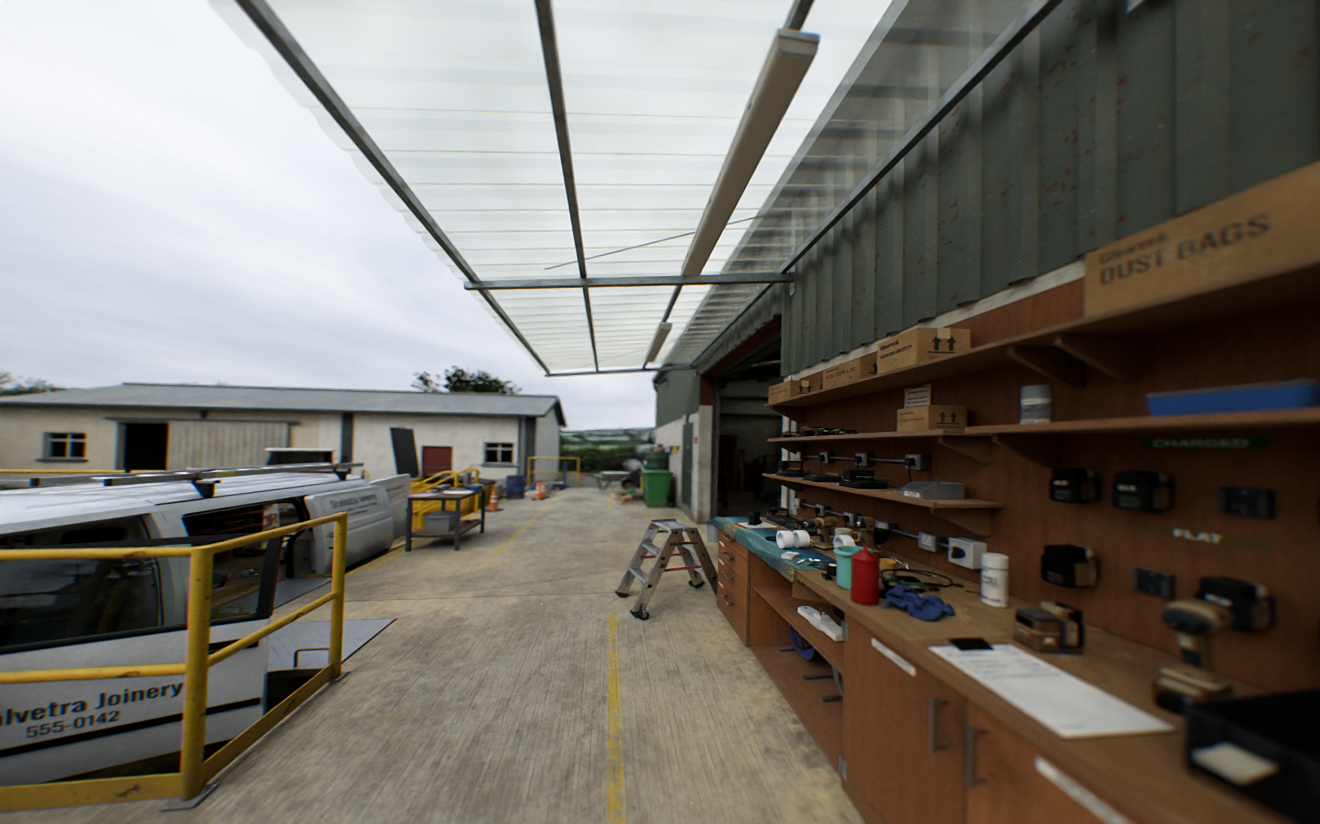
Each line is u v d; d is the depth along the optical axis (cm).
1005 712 74.9
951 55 165.5
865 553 125.6
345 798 131.2
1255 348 84.2
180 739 176.1
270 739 156.8
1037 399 113.1
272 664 209.6
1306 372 77.9
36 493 245.4
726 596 255.7
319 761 146.3
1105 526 108.7
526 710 176.1
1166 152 99.9
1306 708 64.2
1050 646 95.6
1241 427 79.2
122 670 127.4
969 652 94.8
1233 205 71.5
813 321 270.7
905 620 113.1
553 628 255.8
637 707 179.2
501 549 448.7
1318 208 63.0
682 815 126.8
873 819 113.3
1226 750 55.0
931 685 94.6
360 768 143.4
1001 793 77.4
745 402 1196.8
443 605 290.0
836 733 151.7
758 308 371.6
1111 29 111.1
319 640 235.8
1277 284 69.8
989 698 78.0
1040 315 126.7
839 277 242.9
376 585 328.9
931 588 137.3
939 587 141.0
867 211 212.8
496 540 490.9
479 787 136.1
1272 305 79.5
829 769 145.9
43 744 158.1
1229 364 87.7
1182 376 94.8
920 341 145.0
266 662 190.1
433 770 143.0
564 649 229.5
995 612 119.6
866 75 200.7
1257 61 86.0
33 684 157.6
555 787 136.5
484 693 187.8
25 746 156.1
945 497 145.4
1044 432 108.6
